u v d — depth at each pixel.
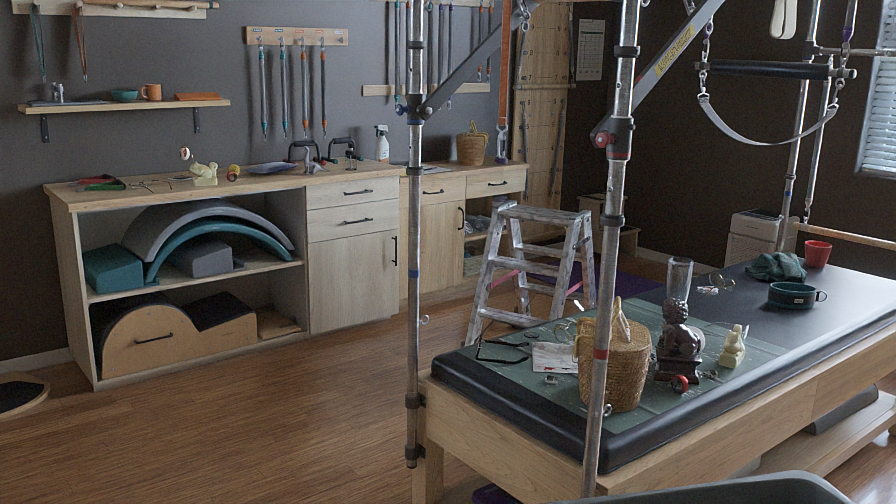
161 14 3.433
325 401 3.224
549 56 5.041
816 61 4.311
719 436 1.922
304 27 3.917
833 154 4.321
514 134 5.006
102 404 3.142
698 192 5.083
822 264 3.084
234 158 3.846
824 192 4.399
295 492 2.568
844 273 3.022
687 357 1.978
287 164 3.718
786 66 2.260
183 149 3.396
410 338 2.087
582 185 5.632
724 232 4.974
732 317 2.498
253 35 3.734
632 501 1.107
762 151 4.668
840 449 2.610
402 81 4.388
